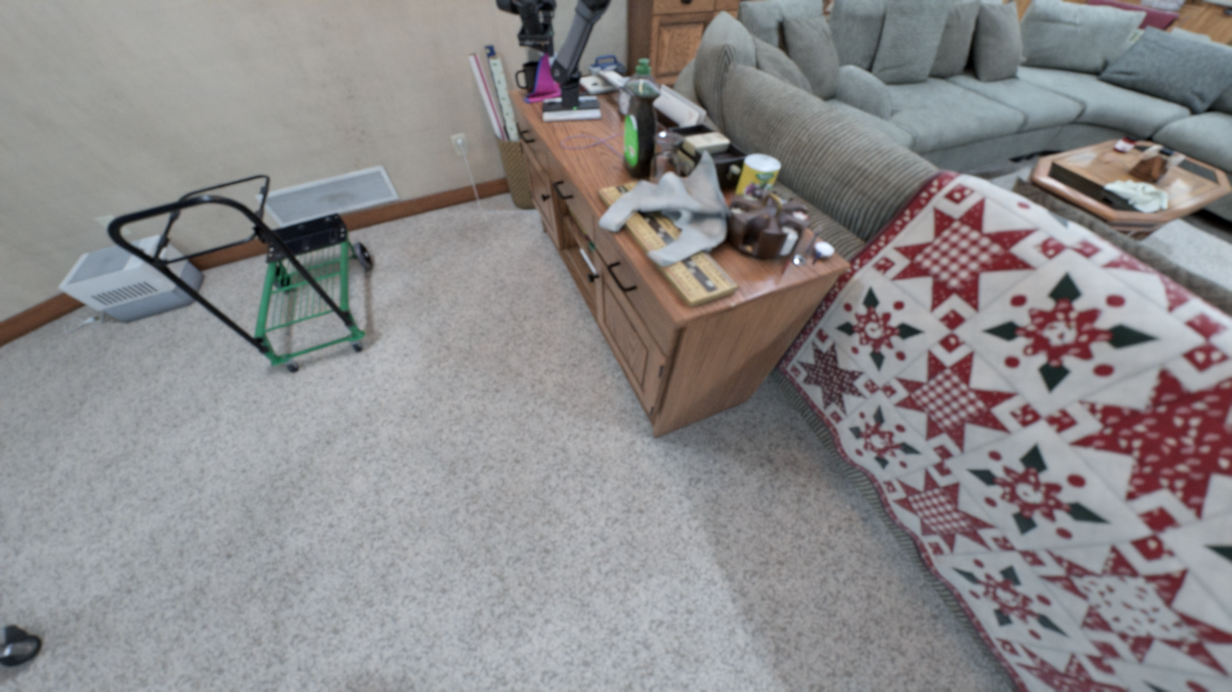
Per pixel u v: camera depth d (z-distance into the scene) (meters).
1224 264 1.796
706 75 1.191
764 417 1.284
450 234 1.932
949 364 0.657
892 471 0.849
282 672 0.839
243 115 1.399
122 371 1.406
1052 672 0.612
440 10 1.394
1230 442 0.404
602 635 0.905
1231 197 1.866
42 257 1.455
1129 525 0.469
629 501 1.118
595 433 1.256
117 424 1.257
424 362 1.436
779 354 1.040
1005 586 0.657
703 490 1.135
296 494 1.118
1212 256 1.839
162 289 1.526
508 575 0.992
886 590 0.949
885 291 0.747
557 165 1.097
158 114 1.283
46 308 1.545
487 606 0.945
